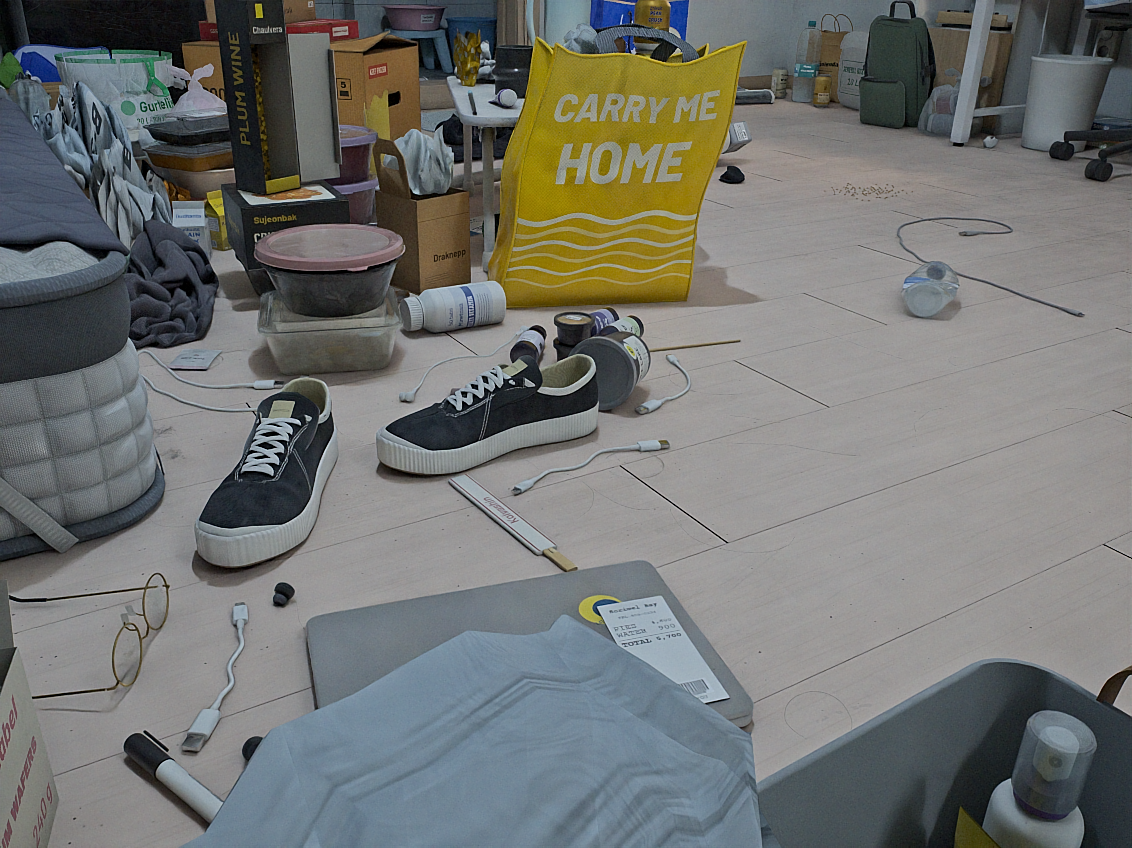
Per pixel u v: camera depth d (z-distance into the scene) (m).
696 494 1.027
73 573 0.875
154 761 0.653
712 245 1.943
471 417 1.060
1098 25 3.245
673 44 1.439
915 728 0.529
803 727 0.715
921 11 3.483
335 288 1.247
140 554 0.905
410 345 1.408
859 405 1.244
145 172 2.151
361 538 0.937
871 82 3.399
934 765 0.556
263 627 0.810
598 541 0.940
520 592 0.833
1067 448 1.143
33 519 0.883
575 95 1.426
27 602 0.835
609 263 1.548
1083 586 0.886
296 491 0.926
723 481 1.054
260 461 0.929
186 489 1.016
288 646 0.788
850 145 3.075
